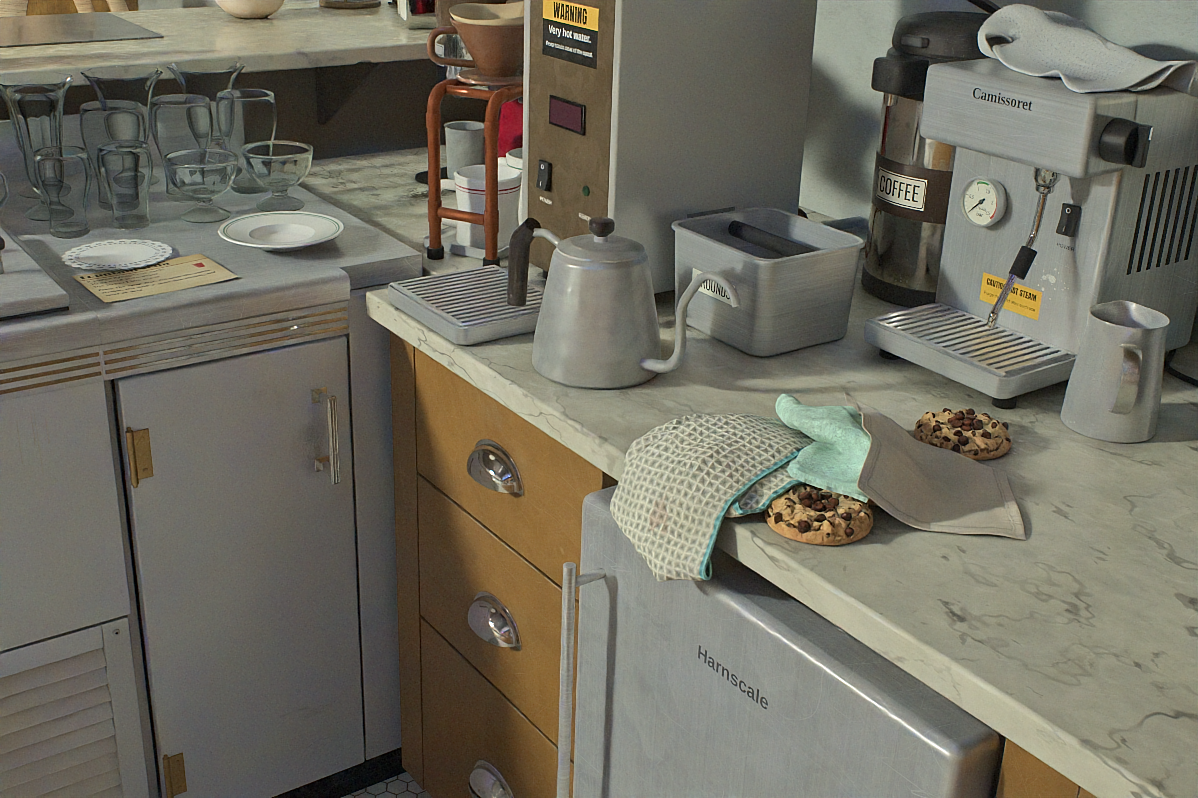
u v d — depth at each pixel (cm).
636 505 113.7
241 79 235.9
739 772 113.5
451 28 162.4
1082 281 132.0
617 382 132.0
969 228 142.1
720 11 144.9
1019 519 109.7
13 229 167.9
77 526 148.2
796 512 106.8
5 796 155.1
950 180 150.5
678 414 127.6
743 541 107.3
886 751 97.7
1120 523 110.3
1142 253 132.7
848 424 113.3
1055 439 125.1
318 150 248.7
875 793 99.7
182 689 162.8
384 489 170.3
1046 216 133.9
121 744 160.9
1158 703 87.7
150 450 149.6
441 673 168.2
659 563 110.6
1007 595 99.4
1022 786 92.2
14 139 186.5
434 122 162.2
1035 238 130.5
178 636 159.9
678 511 110.6
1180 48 145.4
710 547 107.5
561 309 131.3
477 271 157.4
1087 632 95.2
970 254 142.7
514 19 158.2
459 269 165.5
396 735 185.5
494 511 147.8
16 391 139.1
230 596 162.2
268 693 170.3
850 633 99.0
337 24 232.7
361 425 165.1
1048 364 136.8
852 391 134.1
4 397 138.7
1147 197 130.0
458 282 153.5
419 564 167.1
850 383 136.0
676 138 147.3
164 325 145.4
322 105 243.6
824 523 105.3
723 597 110.7
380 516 171.4
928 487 112.9
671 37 142.3
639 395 131.4
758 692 108.9
